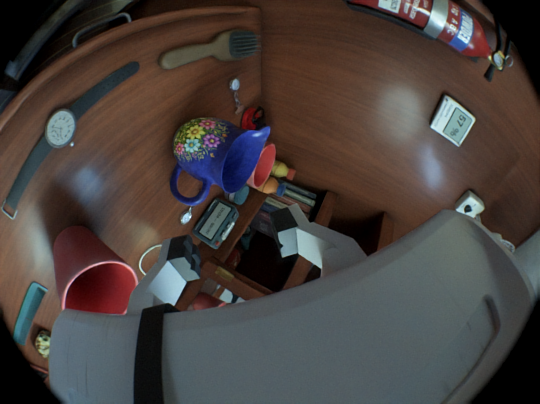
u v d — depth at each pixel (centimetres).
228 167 31.0
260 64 36.7
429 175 33.9
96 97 11.4
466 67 11.9
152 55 15.0
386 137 35.3
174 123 24.6
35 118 5.3
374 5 12.5
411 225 48.4
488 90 10.5
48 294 8.6
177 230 36.0
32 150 6.2
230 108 35.7
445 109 20.5
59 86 6.6
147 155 22.5
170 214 32.2
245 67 32.7
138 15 31.2
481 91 12.2
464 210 28.2
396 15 12.1
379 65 24.6
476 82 12.0
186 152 22.5
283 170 54.9
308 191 61.9
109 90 12.5
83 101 10.1
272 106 45.7
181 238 8.1
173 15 11.8
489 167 19.3
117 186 19.3
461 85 15.4
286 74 36.6
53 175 9.7
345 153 45.2
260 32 29.8
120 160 18.4
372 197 50.6
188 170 24.3
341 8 19.0
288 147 54.1
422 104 24.5
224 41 22.0
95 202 16.4
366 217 58.1
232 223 44.2
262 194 57.3
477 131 18.0
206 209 44.0
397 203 46.3
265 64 36.7
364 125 36.5
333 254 5.8
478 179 23.5
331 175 53.5
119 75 12.6
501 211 20.1
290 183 66.2
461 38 6.5
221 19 19.9
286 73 36.4
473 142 20.2
